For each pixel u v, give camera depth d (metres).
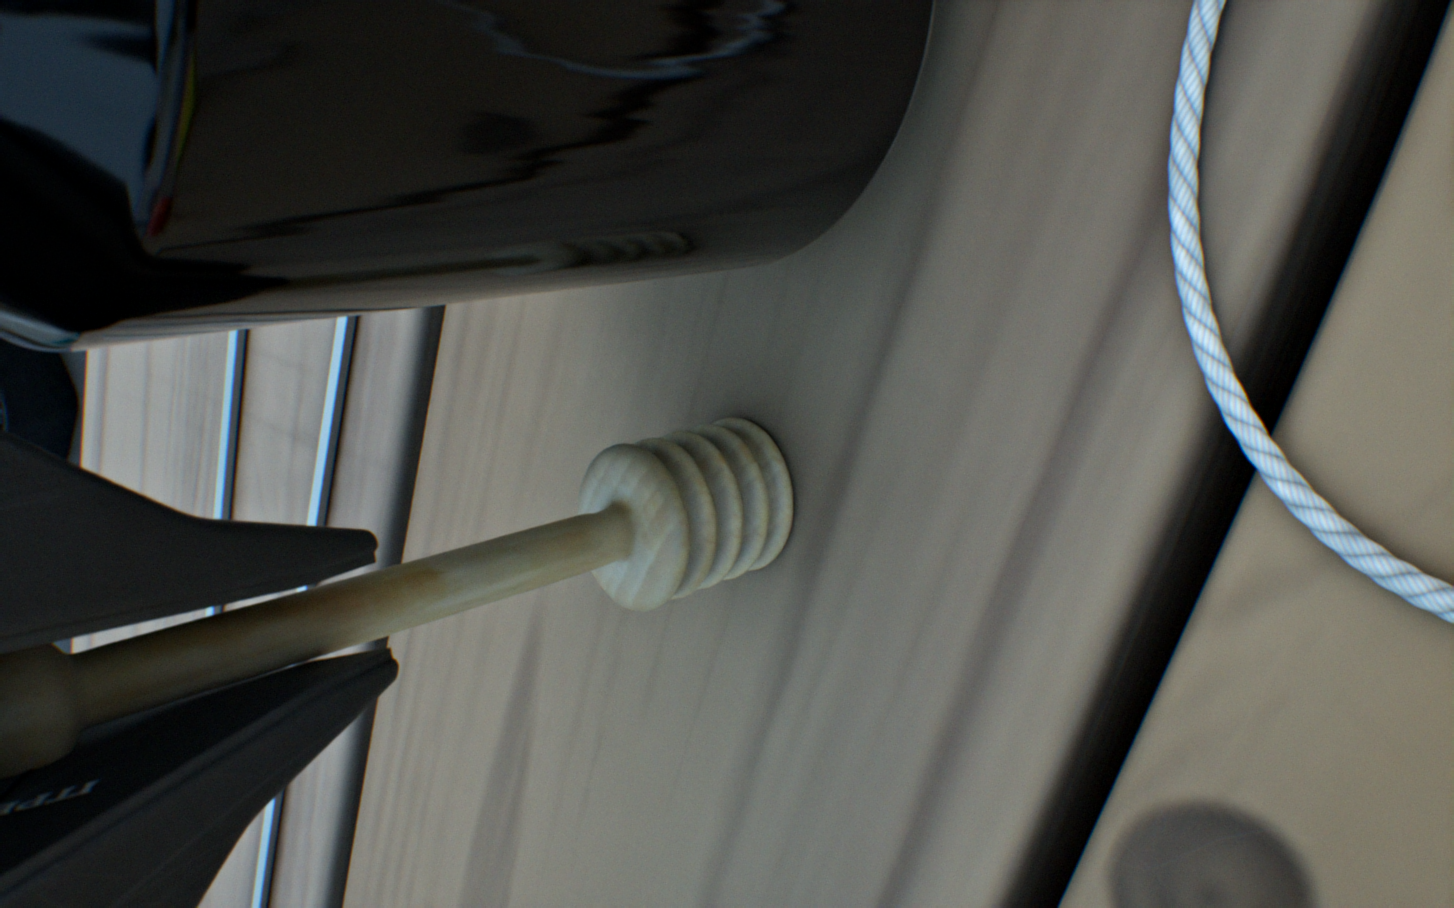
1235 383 0.144
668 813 0.219
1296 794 0.148
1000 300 0.164
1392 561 0.135
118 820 0.099
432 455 0.249
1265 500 0.146
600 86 0.121
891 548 0.180
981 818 0.177
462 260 0.126
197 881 0.106
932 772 0.181
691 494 0.177
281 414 0.284
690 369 0.201
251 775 0.114
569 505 0.225
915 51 0.155
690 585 0.180
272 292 0.114
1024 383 0.163
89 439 0.355
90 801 0.102
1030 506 0.165
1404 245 0.132
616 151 0.127
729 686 0.205
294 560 0.125
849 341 0.180
